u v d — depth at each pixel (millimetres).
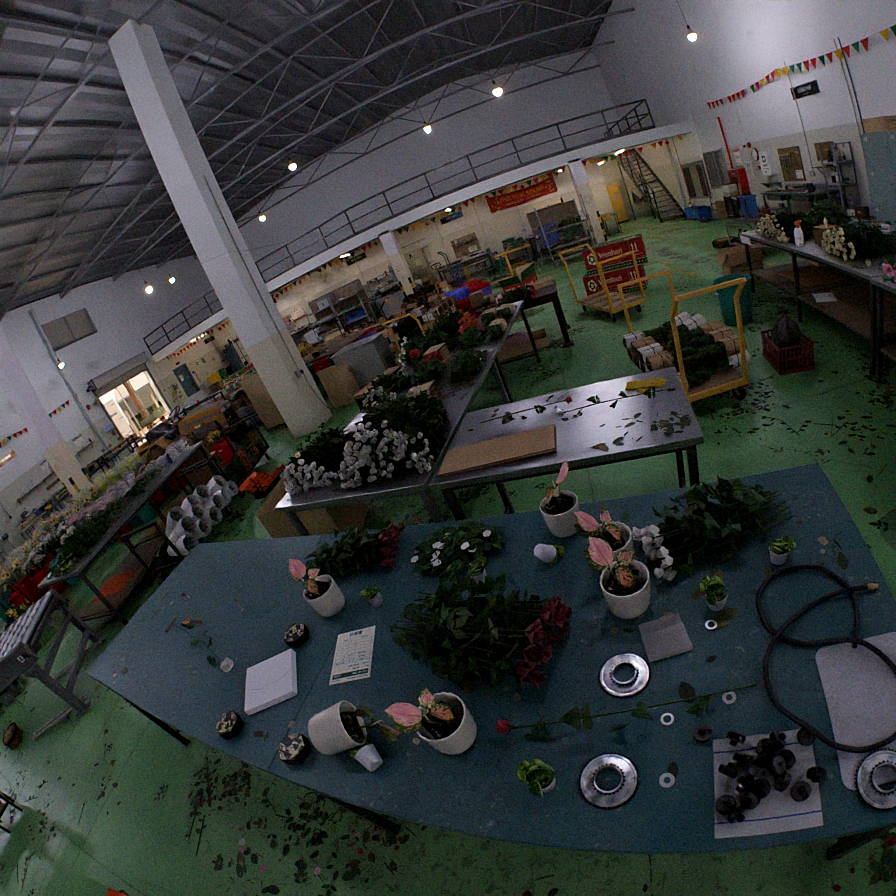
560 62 14138
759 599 883
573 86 14638
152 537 4813
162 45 5306
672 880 863
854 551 843
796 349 2833
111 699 2565
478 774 821
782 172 6542
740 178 8083
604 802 664
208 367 20140
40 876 1149
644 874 918
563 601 1177
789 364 2920
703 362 3088
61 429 11993
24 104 3990
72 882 1151
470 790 792
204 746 1975
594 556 1024
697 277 6027
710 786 602
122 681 1526
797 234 3054
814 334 3226
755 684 726
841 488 1828
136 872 1252
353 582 1625
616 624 1036
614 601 1003
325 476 2405
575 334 5679
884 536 1467
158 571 3891
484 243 15430
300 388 6156
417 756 910
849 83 3556
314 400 6438
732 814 514
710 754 656
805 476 1133
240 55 7175
